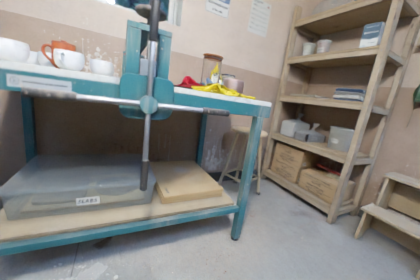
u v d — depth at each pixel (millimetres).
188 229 1164
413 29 1291
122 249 945
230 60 1634
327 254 1124
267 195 1768
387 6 1284
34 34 1028
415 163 1323
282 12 1750
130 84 612
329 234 1319
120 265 858
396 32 1426
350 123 1715
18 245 623
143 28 624
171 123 1538
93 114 1267
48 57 776
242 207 1076
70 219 758
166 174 1203
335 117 1836
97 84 606
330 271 1001
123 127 1377
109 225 781
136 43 627
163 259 926
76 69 723
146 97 609
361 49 1279
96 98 551
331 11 1469
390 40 1164
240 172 2029
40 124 1146
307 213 1555
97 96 556
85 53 1159
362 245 1250
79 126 1247
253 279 892
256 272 933
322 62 1751
